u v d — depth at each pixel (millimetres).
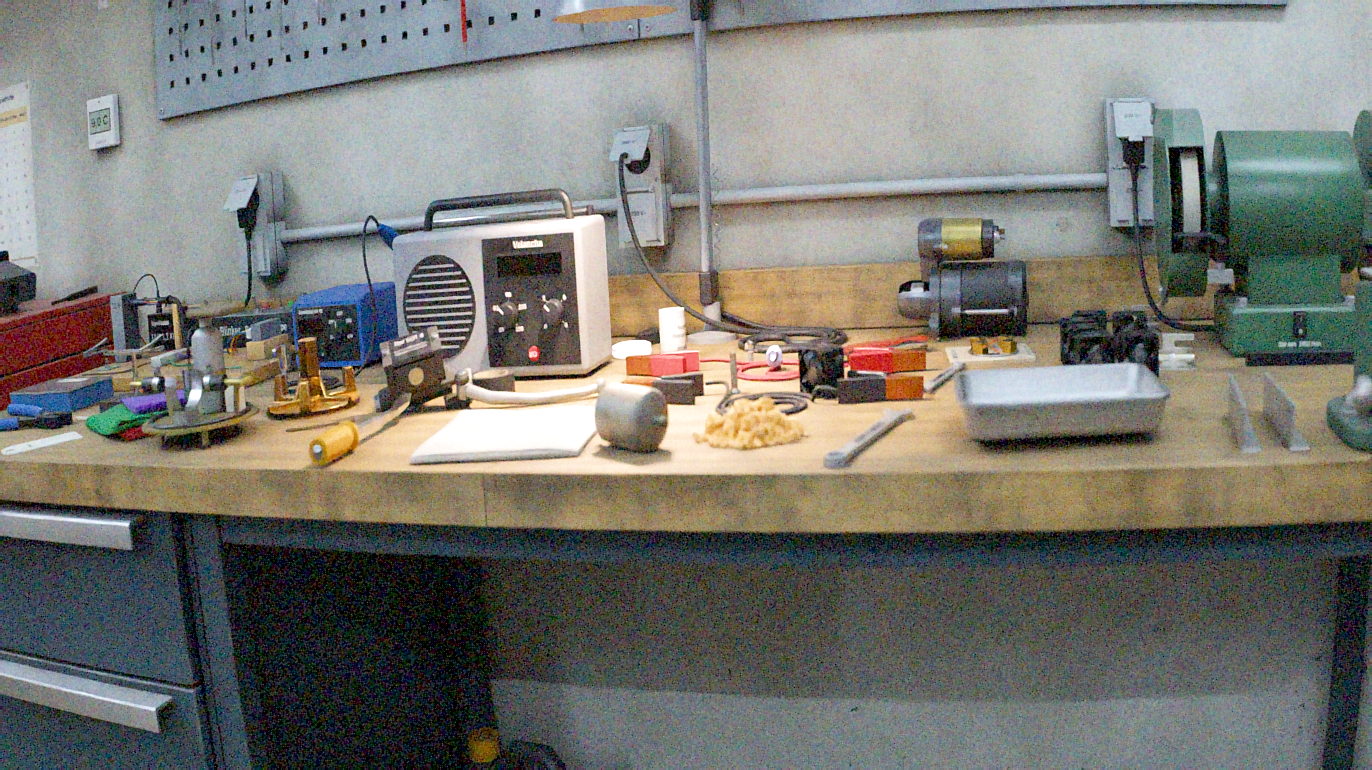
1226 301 1283
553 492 1028
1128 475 886
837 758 1730
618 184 1654
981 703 1656
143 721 1219
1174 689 1571
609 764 1841
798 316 1642
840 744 1726
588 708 1837
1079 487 899
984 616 1639
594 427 1159
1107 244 1523
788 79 1619
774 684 1743
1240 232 1225
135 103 1950
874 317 1611
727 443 1061
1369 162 1209
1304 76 1410
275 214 1856
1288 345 1214
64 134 2013
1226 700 1549
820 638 1713
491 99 1748
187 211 1942
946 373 1261
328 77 1809
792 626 1723
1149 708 1585
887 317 1606
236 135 1891
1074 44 1500
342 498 1094
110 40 1952
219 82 1872
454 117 1769
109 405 1483
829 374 1210
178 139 1929
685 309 1602
